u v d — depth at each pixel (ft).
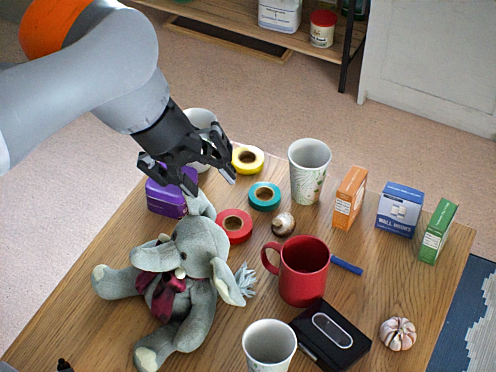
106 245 4.451
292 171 4.497
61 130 8.676
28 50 2.971
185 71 9.408
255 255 4.416
